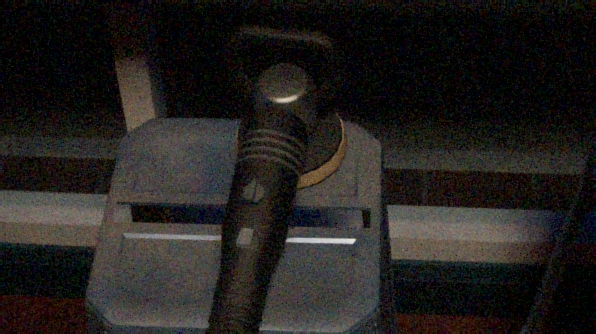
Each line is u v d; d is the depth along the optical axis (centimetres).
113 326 118.8
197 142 136.6
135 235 126.8
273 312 118.9
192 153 135.4
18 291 216.3
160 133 137.5
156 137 137.1
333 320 117.9
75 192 216.2
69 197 207.2
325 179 131.8
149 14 174.1
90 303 120.8
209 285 121.9
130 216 203.5
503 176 215.2
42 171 220.2
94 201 206.3
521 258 199.7
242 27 122.2
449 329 208.8
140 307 119.9
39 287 214.8
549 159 217.2
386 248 153.5
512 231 198.1
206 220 202.3
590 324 208.2
